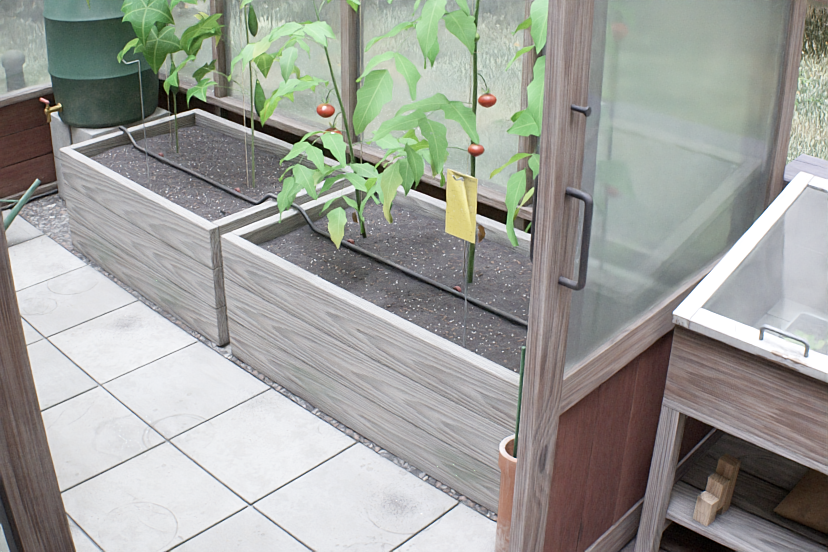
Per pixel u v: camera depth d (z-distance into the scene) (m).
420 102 2.496
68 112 3.809
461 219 2.266
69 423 2.655
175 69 3.505
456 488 2.450
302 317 2.702
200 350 3.057
